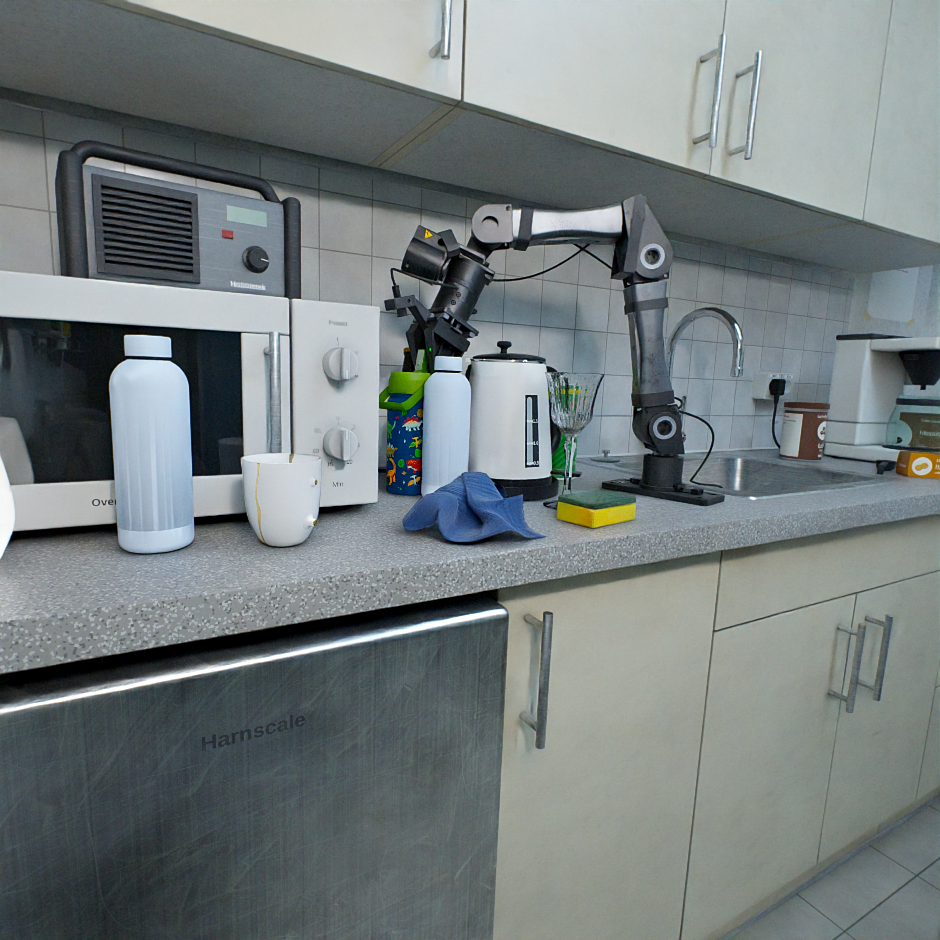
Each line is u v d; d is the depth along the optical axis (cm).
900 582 118.3
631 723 84.4
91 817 47.4
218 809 52.4
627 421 150.4
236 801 53.1
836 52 116.4
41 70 75.6
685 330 155.6
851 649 112.6
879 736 124.4
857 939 120.2
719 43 96.1
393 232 112.9
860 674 116.0
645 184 110.7
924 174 138.6
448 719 63.4
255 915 55.8
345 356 70.3
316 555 60.3
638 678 83.6
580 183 111.4
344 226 108.2
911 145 134.1
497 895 76.6
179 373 58.5
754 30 104.7
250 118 87.8
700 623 88.6
